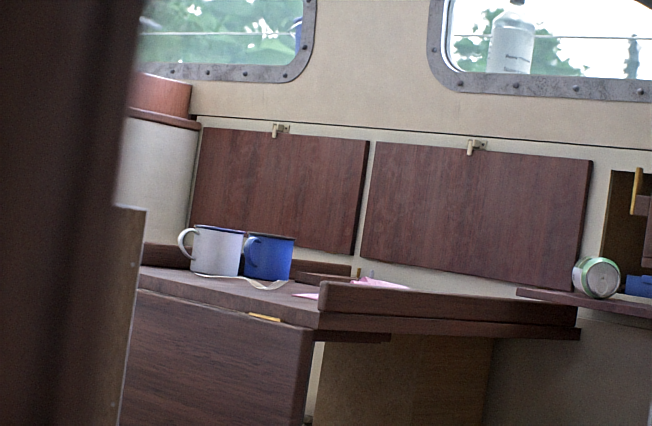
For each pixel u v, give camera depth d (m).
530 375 2.121
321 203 2.477
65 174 0.221
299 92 2.565
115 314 1.257
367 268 2.398
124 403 1.735
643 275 2.041
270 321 1.564
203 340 1.640
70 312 0.225
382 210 2.370
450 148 2.279
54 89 0.217
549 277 2.107
